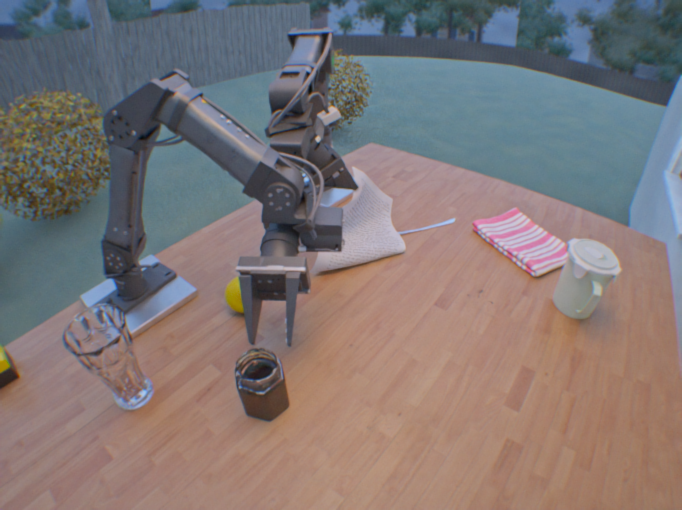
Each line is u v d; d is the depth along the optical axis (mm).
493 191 1118
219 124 492
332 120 688
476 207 1032
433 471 452
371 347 635
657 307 680
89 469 427
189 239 904
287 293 516
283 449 483
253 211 1012
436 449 479
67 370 566
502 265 816
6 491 390
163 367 591
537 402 528
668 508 371
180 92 462
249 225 954
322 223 567
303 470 458
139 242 654
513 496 409
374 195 920
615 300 708
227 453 474
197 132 486
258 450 480
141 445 470
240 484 437
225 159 510
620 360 576
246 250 866
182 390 556
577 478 415
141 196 537
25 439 449
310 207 569
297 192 534
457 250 864
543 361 593
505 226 928
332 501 422
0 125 2053
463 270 803
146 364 593
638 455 427
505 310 700
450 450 476
